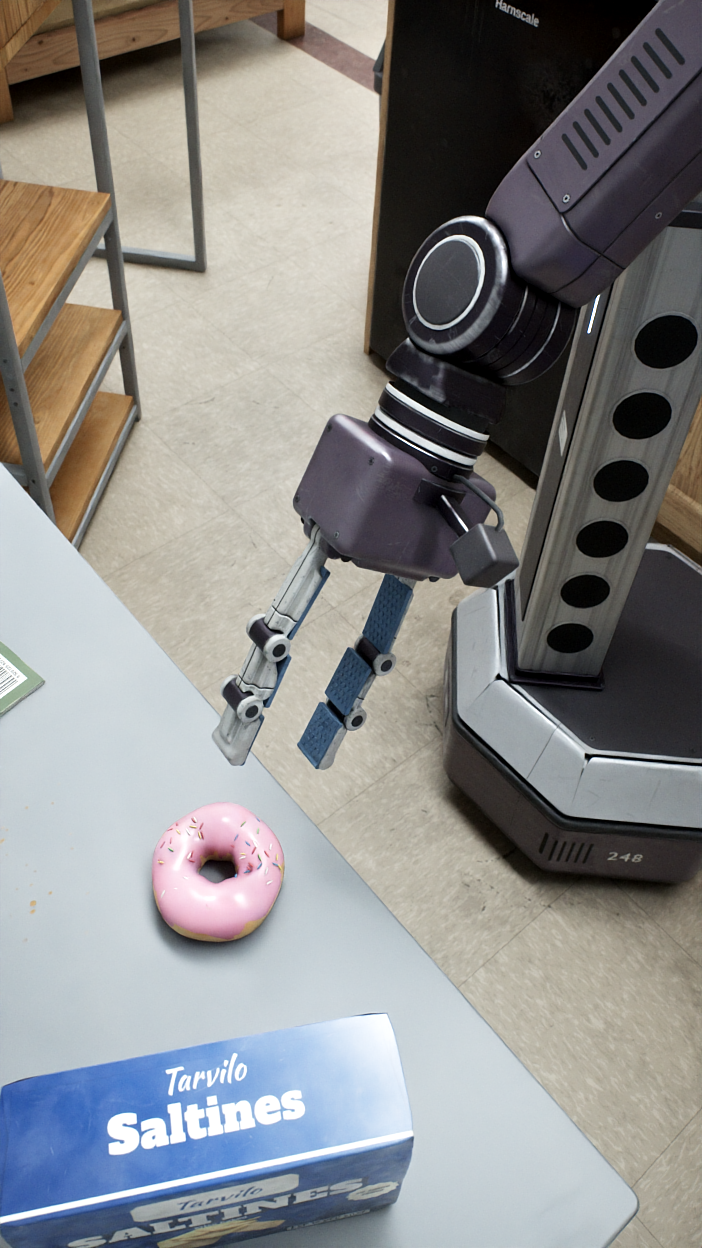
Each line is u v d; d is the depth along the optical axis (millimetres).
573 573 1254
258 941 656
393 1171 502
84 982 635
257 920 643
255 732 601
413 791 1590
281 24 3313
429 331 530
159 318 2343
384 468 529
